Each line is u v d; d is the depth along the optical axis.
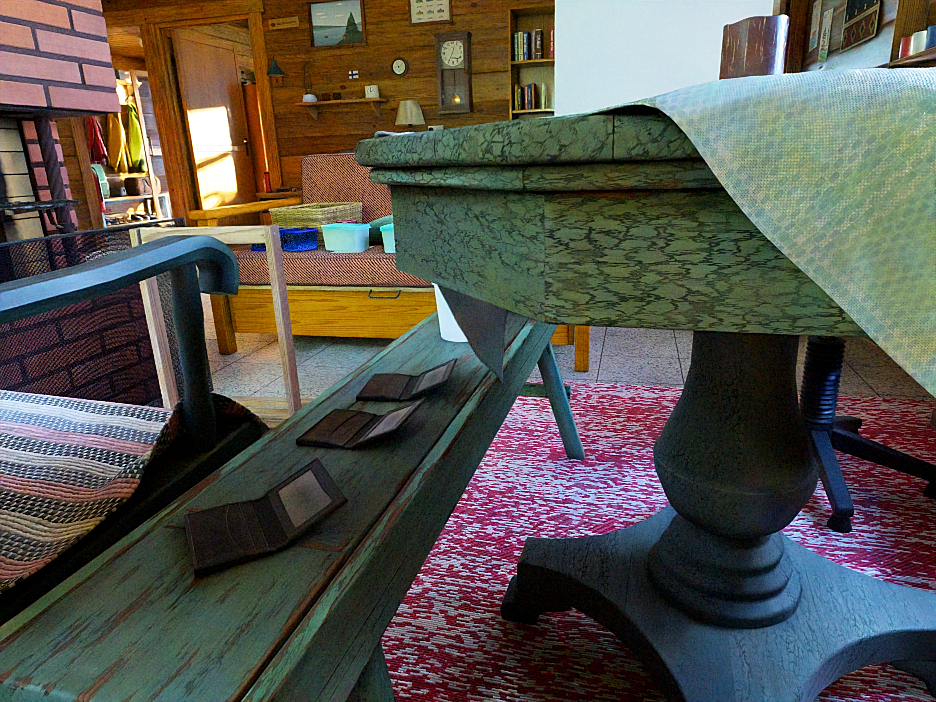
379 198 3.106
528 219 0.364
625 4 3.035
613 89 3.160
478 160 0.352
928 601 0.932
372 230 2.687
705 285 0.335
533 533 1.352
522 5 4.564
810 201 0.264
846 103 0.261
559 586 1.032
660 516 1.175
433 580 1.213
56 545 0.605
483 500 1.489
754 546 0.915
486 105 5.113
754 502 0.832
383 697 0.592
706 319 0.340
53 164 2.018
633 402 2.036
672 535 0.979
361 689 0.579
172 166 5.970
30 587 0.568
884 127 0.254
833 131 0.259
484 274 0.422
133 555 0.566
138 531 0.605
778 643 0.864
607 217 0.339
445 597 1.165
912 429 1.771
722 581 0.908
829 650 0.849
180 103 6.006
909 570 1.190
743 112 0.271
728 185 0.269
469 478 0.854
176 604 0.500
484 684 0.970
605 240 0.343
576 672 0.985
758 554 0.911
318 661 0.467
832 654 0.844
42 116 1.971
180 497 0.665
